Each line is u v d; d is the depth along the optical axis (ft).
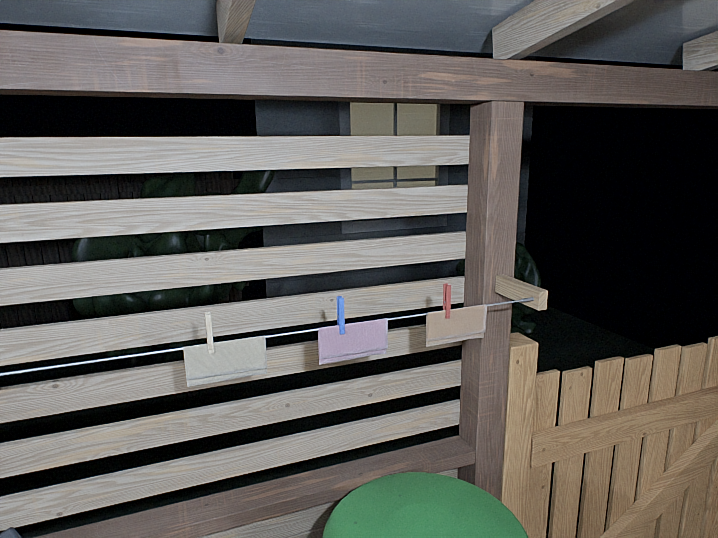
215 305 3.553
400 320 17.568
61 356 3.244
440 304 4.201
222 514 3.606
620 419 4.888
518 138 3.783
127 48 2.759
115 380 3.396
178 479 3.708
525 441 4.492
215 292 10.170
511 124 3.735
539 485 4.860
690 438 5.564
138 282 3.314
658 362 5.098
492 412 4.278
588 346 15.043
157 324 3.416
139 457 9.879
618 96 4.034
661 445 5.406
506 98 3.672
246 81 3.014
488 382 4.191
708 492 5.972
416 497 3.469
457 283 4.217
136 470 3.598
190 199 3.319
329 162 3.601
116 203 3.167
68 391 3.305
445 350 14.900
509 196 3.866
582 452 4.794
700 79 4.309
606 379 4.876
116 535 3.422
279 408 3.878
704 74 4.313
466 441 4.450
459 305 13.560
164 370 3.499
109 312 10.035
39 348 3.188
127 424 3.489
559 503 5.020
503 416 4.333
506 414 4.362
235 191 11.321
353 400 4.100
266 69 3.039
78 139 3.019
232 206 3.425
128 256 10.654
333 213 3.694
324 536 3.188
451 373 4.398
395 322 17.373
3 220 2.971
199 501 3.743
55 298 3.159
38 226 3.042
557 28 3.233
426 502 3.409
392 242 3.918
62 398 3.301
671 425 5.193
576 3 3.067
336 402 4.047
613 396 4.965
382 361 14.190
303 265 3.698
